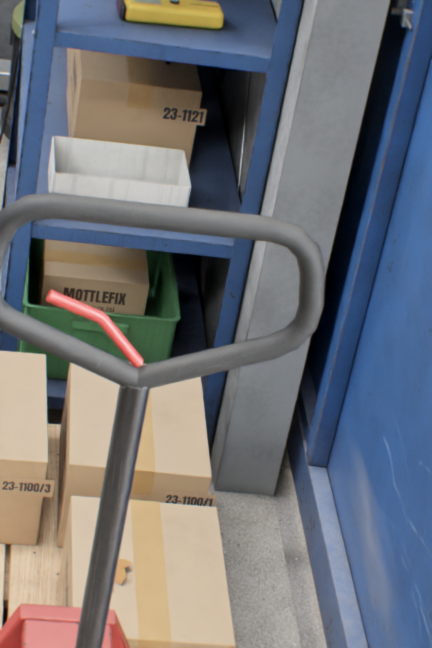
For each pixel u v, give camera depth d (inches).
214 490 124.46
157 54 108.95
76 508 99.47
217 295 132.25
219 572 96.63
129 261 133.19
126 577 94.79
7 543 106.23
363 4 104.03
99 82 121.37
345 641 104.74
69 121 128.77
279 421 121.41
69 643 83.33
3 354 112.60
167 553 97.30
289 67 110.87
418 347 99.98
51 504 110.59
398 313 105.29
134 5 110.36
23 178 112.91
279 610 113.86
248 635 111.09
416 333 100.72
